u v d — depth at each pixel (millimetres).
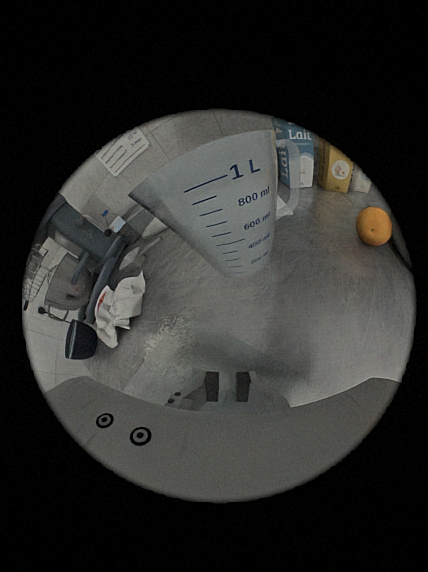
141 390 164
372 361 71
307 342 113
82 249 293
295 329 123
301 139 87
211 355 147
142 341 198
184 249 243
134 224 469
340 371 87
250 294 157
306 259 144
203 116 102
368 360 74
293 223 172
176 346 168
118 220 293
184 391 61
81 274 280
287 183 210
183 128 135
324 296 120
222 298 169
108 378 206
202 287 188
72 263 242
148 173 268
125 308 194
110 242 387
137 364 185
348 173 99
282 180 224
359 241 115
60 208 146
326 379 91
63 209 158
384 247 90
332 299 115
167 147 190
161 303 210
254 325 142
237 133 155
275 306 140
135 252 296
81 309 375
